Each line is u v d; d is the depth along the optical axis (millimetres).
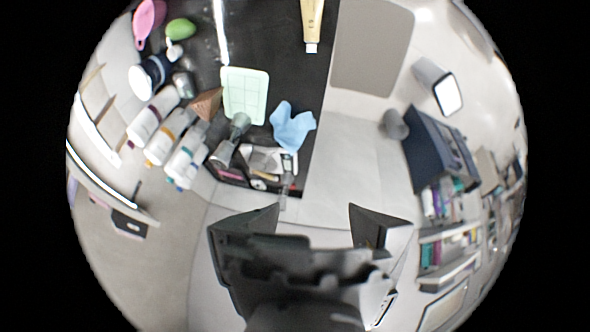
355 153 1100
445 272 370
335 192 913
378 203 870
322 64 252
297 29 194
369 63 854
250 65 271
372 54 783
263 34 206
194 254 625
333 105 1291
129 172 255
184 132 516
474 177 567
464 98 645
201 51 228
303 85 304
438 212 684
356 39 720
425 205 760
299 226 795
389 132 1182
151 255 300
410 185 949
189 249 591
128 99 192
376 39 669
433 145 732
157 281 268
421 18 341
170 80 291
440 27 291
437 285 323
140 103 252
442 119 993
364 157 1083
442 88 490
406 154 1089
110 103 111
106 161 144
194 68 269
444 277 317
